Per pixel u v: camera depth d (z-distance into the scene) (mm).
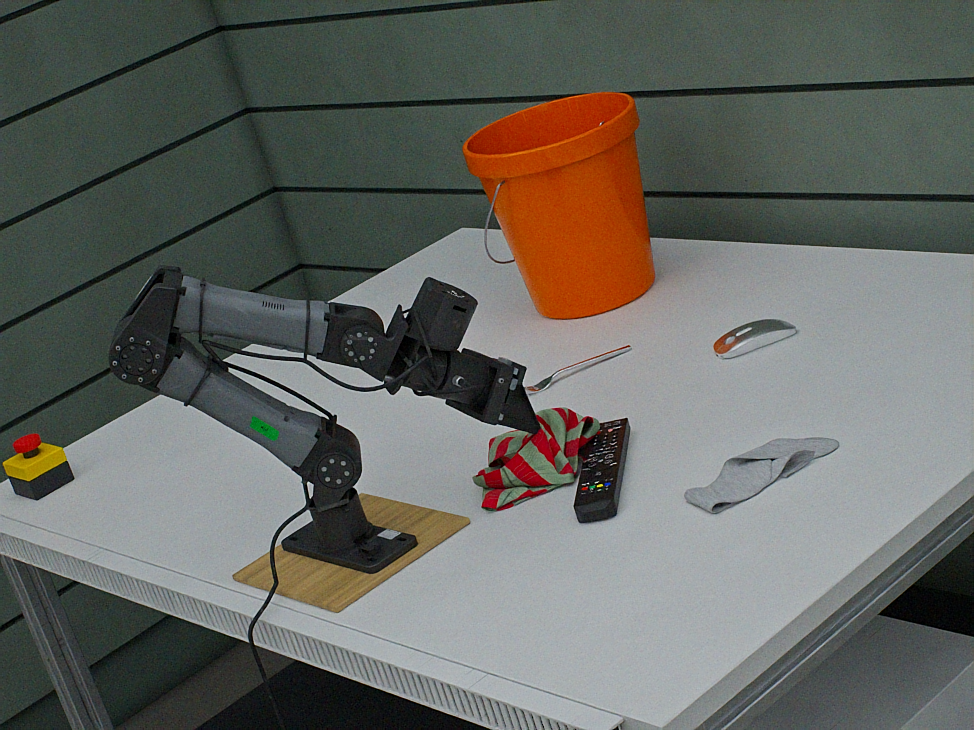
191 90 3705
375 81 3463
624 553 2079
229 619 2261
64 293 3569
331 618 2138
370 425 2649
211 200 3755
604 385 2538
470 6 3206
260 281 3849
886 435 2160
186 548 2438
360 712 3018
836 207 2817
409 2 3296
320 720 3031
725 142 2917
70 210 3548
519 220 2748
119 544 2514
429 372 2189
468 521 2260
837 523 2003
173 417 2917
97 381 3615
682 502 2153
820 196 2848
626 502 2194
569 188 2698
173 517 2547
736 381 2424
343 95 3550
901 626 2513
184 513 2548
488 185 2759
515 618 2015
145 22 3625
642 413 2416
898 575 1984
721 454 2239
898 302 2510
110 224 3607
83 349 3589
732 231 2991
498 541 2196
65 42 3515
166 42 3659
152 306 2115
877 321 2472
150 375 2141
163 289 2110
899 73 2627
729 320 2624
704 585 1963
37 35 3475
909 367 2312
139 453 2813
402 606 2115
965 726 2391
